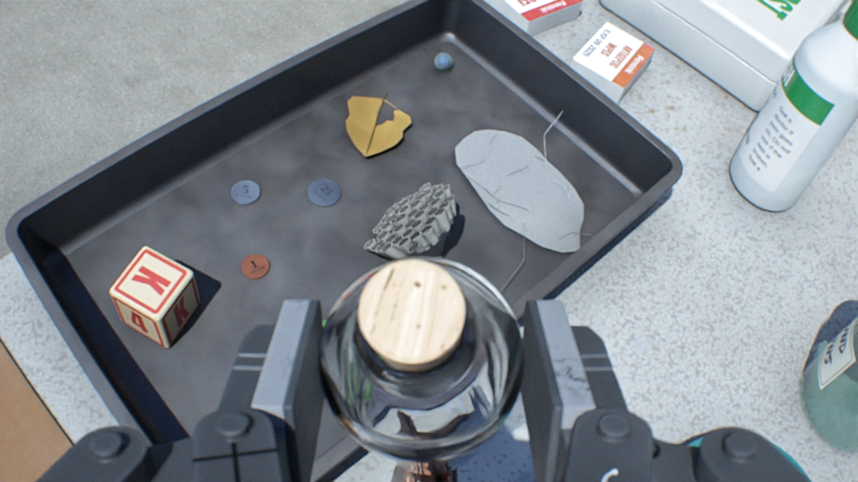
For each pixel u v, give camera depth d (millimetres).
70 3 1695
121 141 1477
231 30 1703
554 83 606
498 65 642
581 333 144
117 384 440
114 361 451
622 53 660
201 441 105
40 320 461
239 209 529
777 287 566
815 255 591
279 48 1688
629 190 593
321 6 1791
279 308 491
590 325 523
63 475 95
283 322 137
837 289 575
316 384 142
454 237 543
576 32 701
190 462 108
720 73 678
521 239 550
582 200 580
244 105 541
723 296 553
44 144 1445
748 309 550
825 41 494
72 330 409
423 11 624
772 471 100
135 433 105
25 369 440
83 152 1448
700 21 660
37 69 1558
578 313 527
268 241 518
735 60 658
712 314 543
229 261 505
